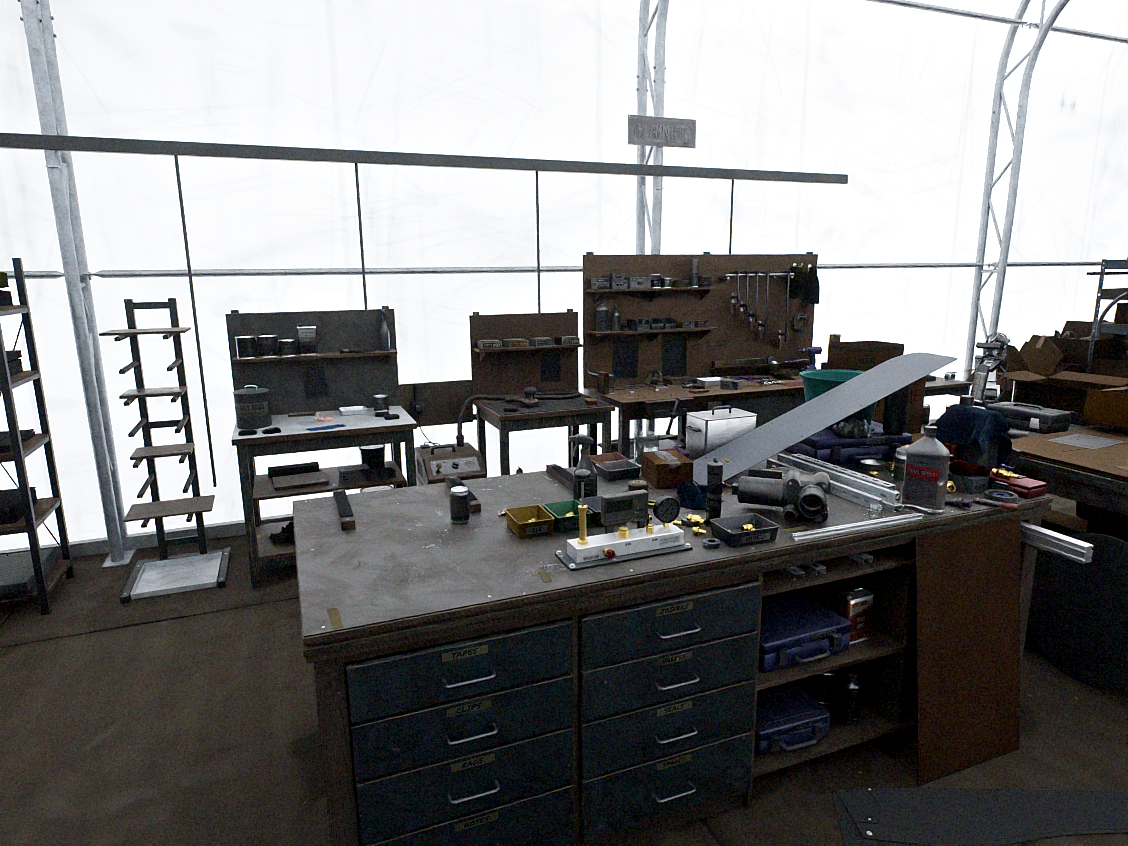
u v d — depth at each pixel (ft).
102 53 13.410
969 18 20.518
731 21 18.012
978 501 8.279
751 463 9.013
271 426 13.529
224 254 14.813
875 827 7.384
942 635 7.964
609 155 17.553
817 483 7.636
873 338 21.868
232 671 10.456
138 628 11.758
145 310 14.474
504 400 16.045
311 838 7.352
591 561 6.712
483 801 6.327
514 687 6.250
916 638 7.833
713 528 7.349
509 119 16.490
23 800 7.930
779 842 7.234
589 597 6.330
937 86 20.933
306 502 8.613
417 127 15.760
